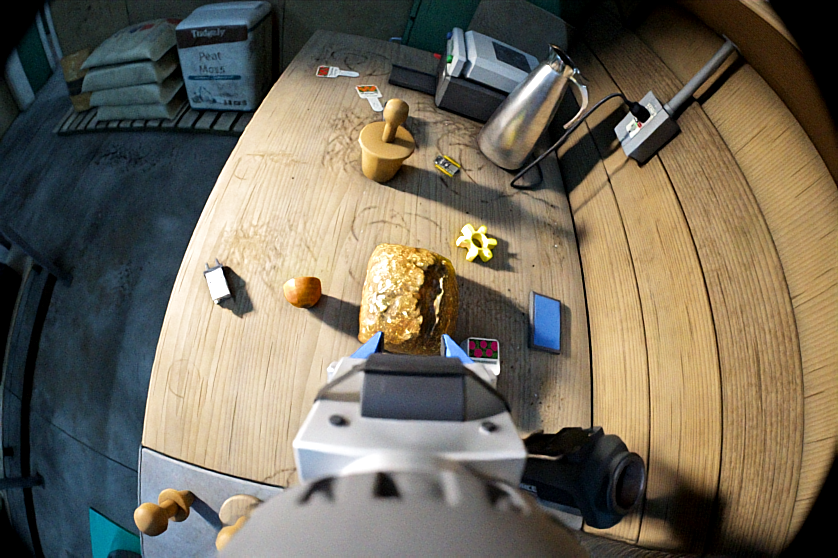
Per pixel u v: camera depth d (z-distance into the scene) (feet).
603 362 1.727
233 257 1.489
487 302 1.781
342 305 1.559
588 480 0.408
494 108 2.218
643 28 1.372
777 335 0.619
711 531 0.602
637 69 1.485
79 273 3.326
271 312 1.450
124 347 3.303
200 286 1.388
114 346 3.245
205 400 1.213
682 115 1.173
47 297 2.938
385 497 0.179
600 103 1.362
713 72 0.824
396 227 1.801
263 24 3.602
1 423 1.251
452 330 1.446
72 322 3.052
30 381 2.339
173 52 3.540
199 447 1.124
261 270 1.508
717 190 0.998
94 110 4.025
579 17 2.059
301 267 1.571
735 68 0.712
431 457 0.293
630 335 1.551
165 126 4.431
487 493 0.194
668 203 1.350
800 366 0.464
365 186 1.852
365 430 0.346
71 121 3.742
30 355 2.480
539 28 2.199
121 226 3.838
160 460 1.030
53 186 3.476
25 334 2.525
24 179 3.141
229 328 1.365
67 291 3.149
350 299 1.580
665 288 1.342
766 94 0.560
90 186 3.816
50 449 2.145
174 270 3.926
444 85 2.099
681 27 1.006
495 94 2.105
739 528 0.460
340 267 1.627
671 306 1.284
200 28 3.012
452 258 1.824
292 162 1.786
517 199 2.163
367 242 1.719
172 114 4.409
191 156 4.638
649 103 1.286
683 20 0.961
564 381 1.734
